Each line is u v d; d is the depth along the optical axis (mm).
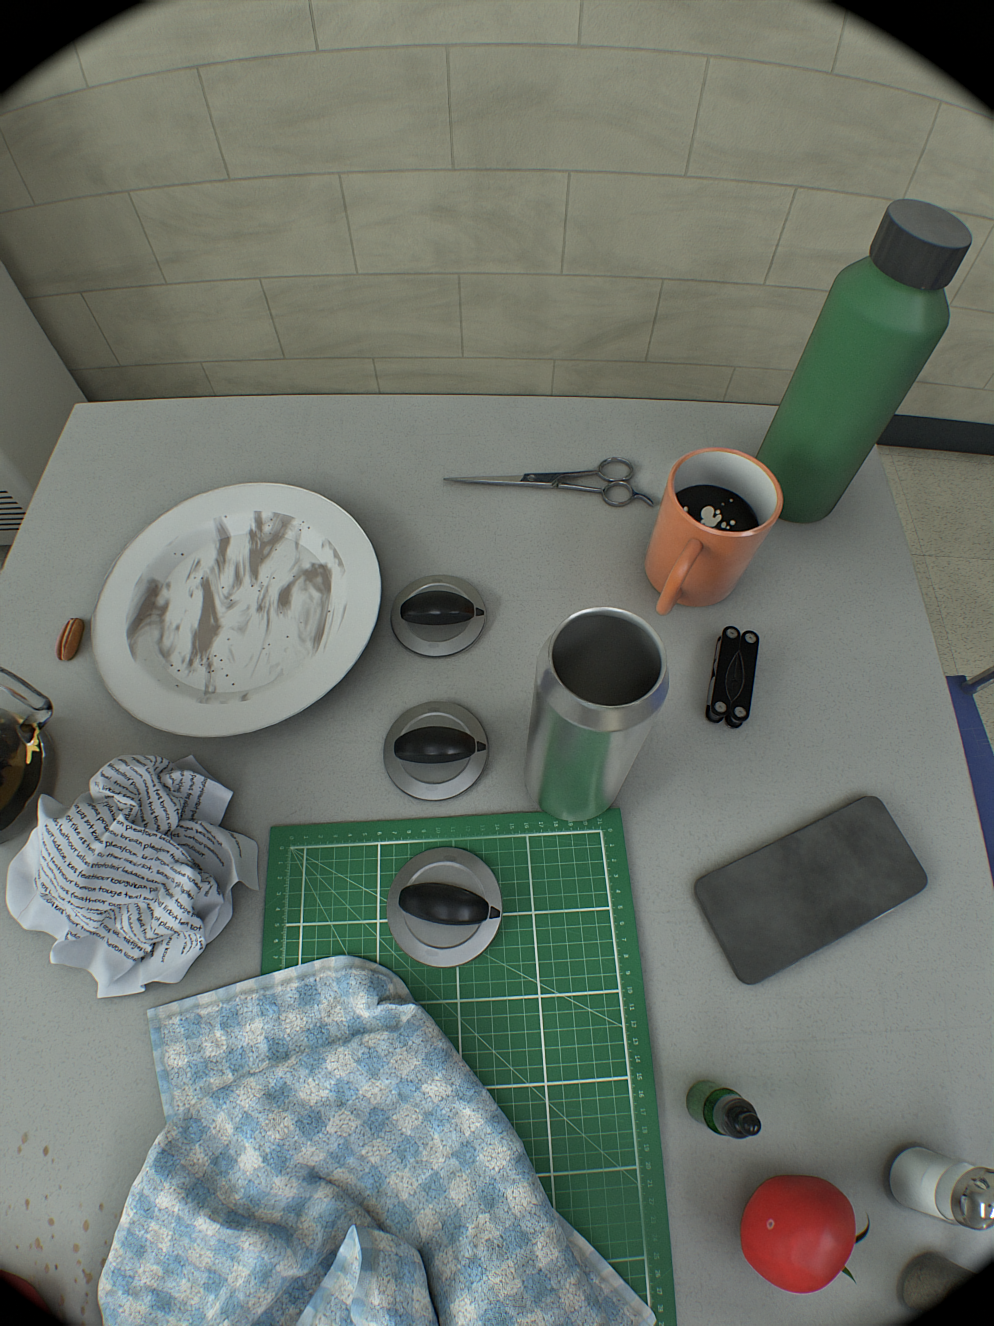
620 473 578
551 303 1293
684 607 519
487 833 444
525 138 1007
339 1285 317
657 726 477
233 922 424
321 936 417
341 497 571
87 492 582
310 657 494
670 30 837
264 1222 332
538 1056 386
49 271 1215
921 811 447
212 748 475
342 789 461
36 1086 379
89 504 576
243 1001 398
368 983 391
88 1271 332
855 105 899
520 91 939
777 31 814
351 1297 313
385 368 1454
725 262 1187
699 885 421
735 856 437
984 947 406
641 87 921
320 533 535
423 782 455
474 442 596
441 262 1220
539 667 325
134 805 397
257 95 941
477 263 1220
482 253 1201
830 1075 379
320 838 444
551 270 1227
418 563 541
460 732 458
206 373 1469
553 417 608
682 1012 398
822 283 1205
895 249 353
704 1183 356
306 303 1306
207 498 549
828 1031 390
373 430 604
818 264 1170
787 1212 308
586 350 1391
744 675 476
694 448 590
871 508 560
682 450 589
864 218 1076
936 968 402
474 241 1179
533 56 889
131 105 936
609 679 394
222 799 435
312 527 538
